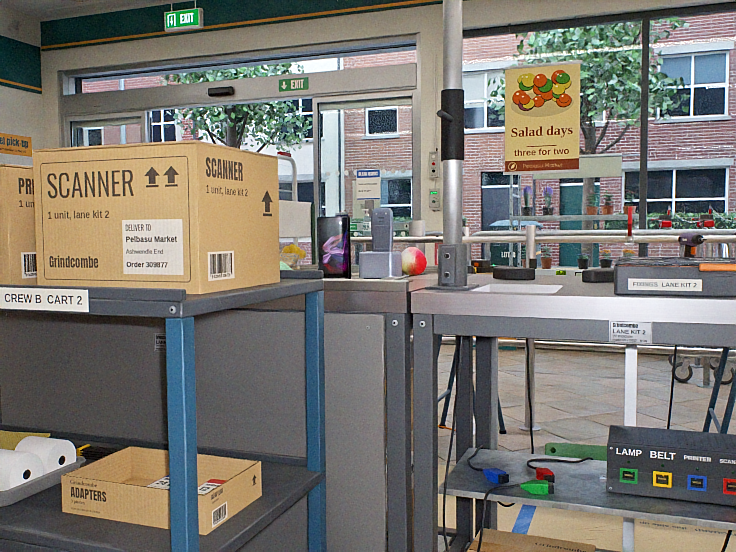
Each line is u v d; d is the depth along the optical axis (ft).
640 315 4.066
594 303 4.149
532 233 11.330
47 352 5.549
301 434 4.826
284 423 4.866
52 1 22.526
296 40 21.162
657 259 4.741
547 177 20.119
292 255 6.624
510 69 19.223
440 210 19.967
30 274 3.908
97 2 22.708
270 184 4.021
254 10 21.525
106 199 3.535
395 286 4.565
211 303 3.241
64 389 5.513
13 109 23.437
